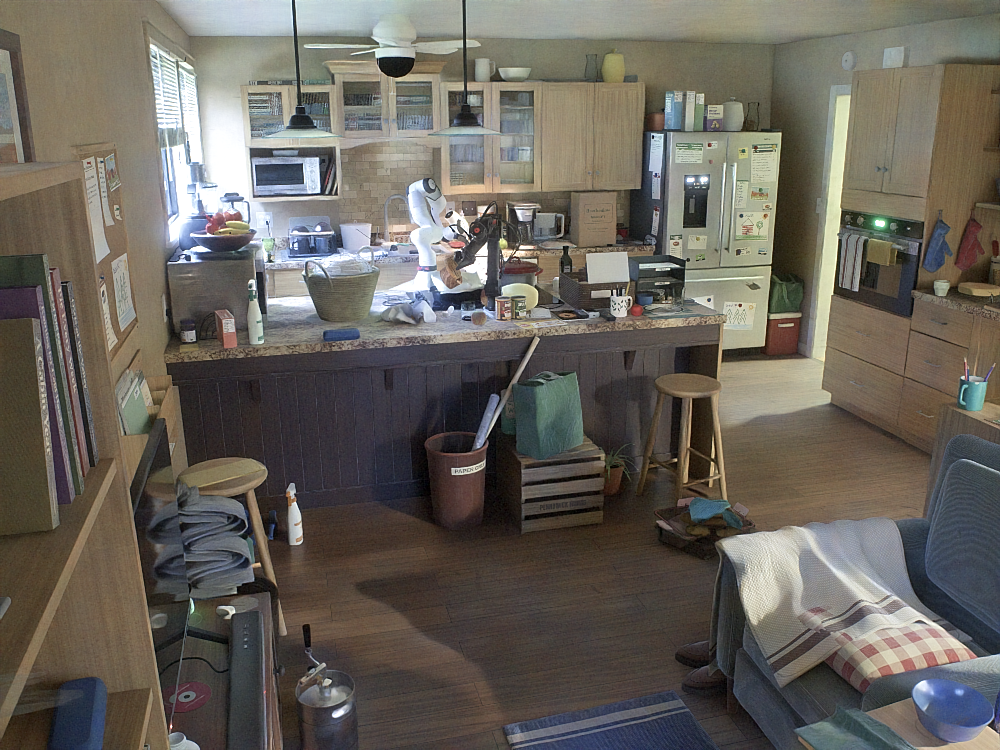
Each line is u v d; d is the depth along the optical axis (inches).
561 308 170.20
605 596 134.84
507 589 137.16
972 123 178.77
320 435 163.09
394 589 137.40
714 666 109.93
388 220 257.29
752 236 255.43
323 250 237.51
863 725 66.96
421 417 167.20
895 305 193.52
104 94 105.65
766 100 276.93
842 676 85.54
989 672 76.28
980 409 108.62
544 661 118.66
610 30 230.86
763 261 259.09
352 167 250.27
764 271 260.15
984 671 76.39
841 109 246.02
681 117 246.74
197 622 93.40
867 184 199.32
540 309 169.42
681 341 163.91
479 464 154.69
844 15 195.82
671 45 263.95
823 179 253.52
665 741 102.42
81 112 91.97
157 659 69.81
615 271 168.95
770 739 94.09
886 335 197.35
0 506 33.01
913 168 184.47
